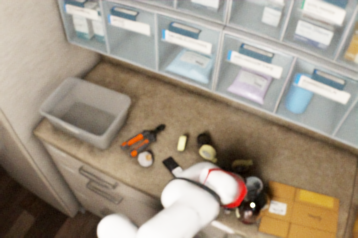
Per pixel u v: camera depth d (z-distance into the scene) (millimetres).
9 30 821
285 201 942
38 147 1176
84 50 1233
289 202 940
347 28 623
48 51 1031
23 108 1016
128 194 1122
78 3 893
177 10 814
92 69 1329
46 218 1765
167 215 544
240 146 1088
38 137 1110
